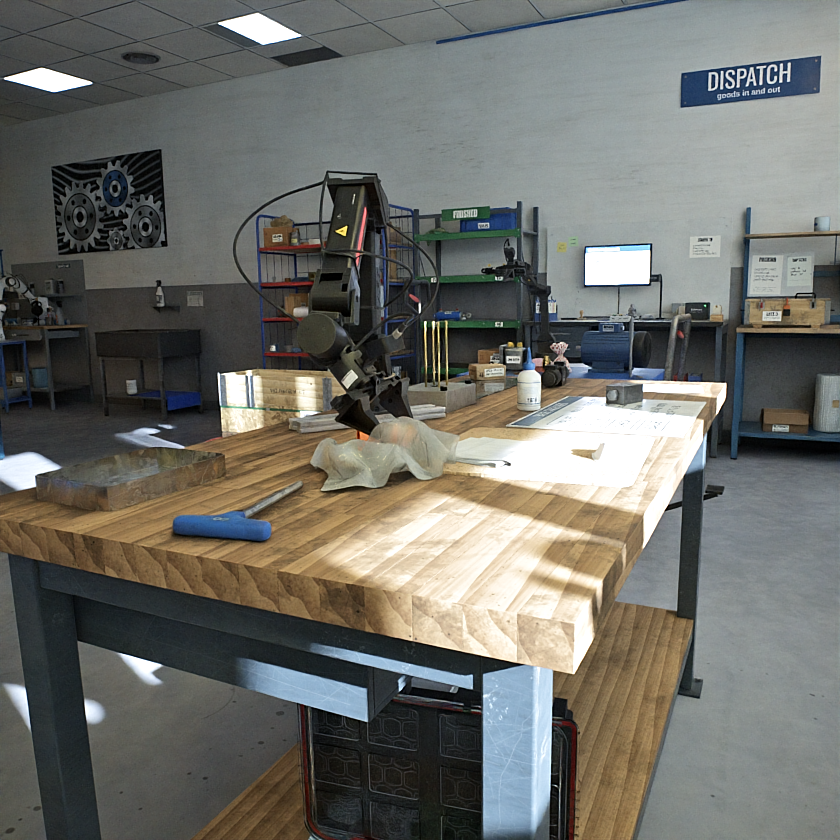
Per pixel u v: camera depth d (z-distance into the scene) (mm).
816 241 4967
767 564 2974
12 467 5048
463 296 6179
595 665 1752
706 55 5080
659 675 1697
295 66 6539
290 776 1358
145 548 713
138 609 799
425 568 641
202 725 1909
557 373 1895
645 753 1405
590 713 1548
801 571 2888
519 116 5730
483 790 632
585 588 590
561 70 5532
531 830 617
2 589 2850
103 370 7250
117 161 7617
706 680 2085
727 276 5224
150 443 5843
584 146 5549
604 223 5576
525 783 612
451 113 5970
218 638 836
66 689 913
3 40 5639
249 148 6895
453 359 6311
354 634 672
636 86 5317
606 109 5435
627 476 937
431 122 6058
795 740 1786
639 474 963
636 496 858
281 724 1910
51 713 896
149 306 7772
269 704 2008
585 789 1305
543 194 5746
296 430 1342
